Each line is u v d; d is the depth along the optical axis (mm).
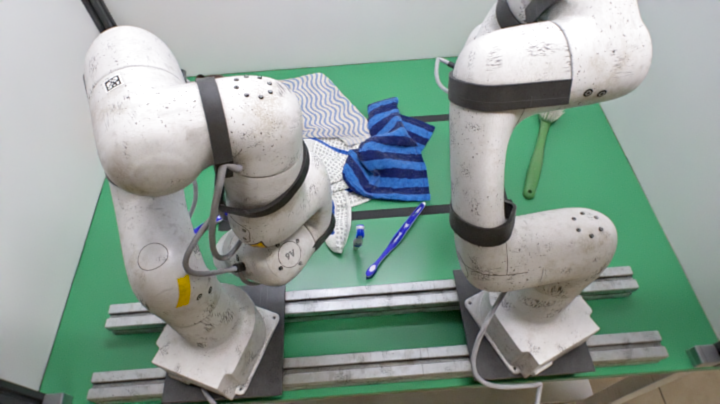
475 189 427
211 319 567
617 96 413
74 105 880
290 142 386
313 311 741
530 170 909
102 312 799
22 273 713
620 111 948
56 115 824
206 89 351
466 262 482
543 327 627
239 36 1051
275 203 427
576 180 911
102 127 335
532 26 392
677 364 710
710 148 716
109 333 777
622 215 862
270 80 383
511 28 396
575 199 887
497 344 679
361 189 895
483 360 681
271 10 1002
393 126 965
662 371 706
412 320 767
